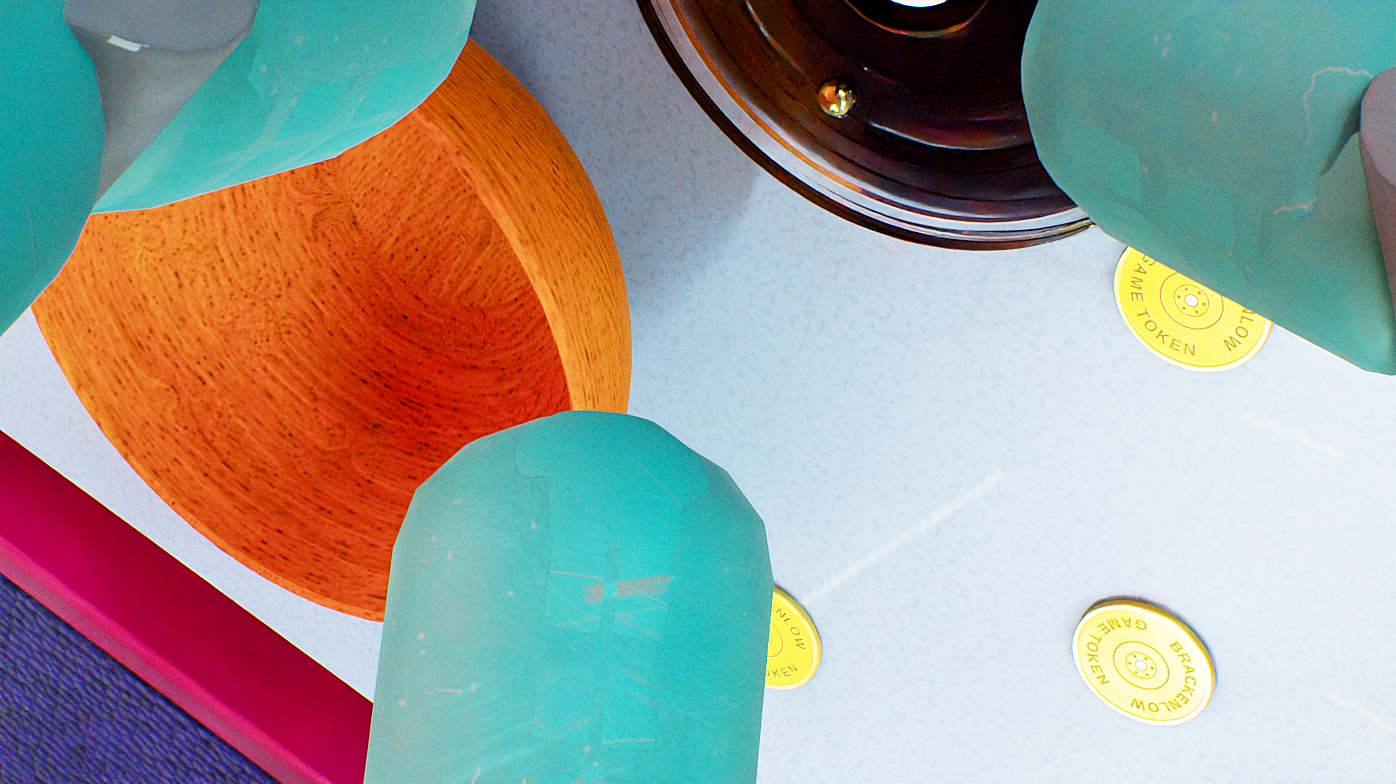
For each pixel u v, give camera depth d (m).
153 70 0.079
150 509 0.540
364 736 0.652
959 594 0.422
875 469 0.416
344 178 0.436
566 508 0.121
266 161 0.096
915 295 0.391
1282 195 0.096
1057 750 0.429
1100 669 0.411
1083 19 0.105
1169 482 0.384
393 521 0.435
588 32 0.398
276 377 0.447
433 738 0.120
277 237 0.442
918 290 0.390
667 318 0.423
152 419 0.439
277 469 0.443
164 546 0.545
